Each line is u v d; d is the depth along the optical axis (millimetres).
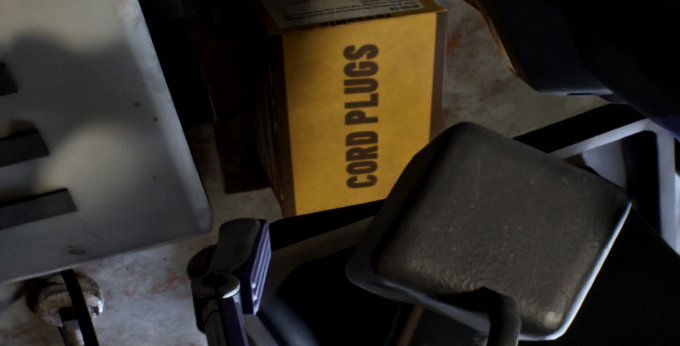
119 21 218
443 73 369
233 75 400
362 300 465
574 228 102
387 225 102
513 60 211
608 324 416
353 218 450
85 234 265
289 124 365
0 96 222
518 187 102
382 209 117
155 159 252
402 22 345
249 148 433
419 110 380
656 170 491
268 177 417
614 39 166
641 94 173
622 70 173
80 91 229
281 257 450
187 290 492
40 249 264
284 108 359
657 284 427
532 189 103
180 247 467
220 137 423
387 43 350
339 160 387
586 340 413
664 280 428
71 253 268
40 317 452
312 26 338
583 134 465
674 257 437
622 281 434
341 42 344
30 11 209
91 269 460
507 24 196
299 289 512
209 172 436
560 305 100
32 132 233
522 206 102
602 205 103
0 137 232
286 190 391
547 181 103
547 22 186
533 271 100
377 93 367
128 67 228
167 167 255
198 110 296
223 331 208
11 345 484
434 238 100
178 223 272
